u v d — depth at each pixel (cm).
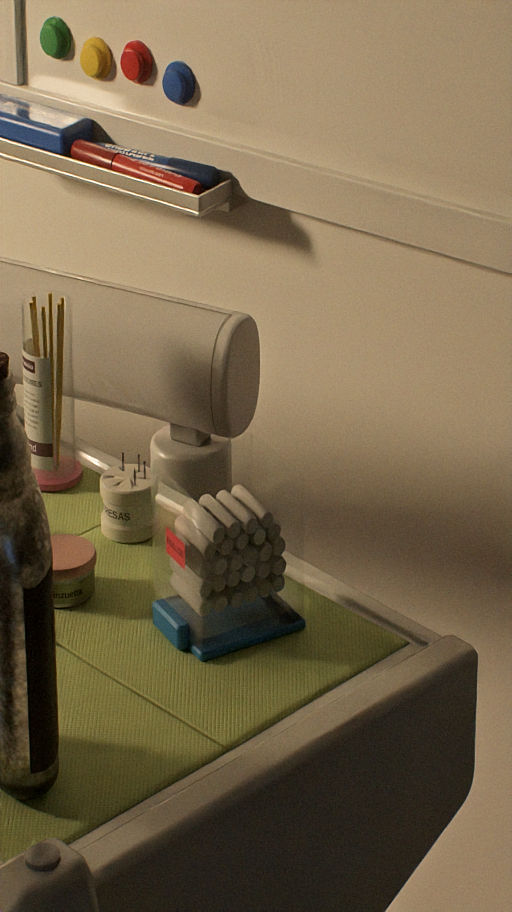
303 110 193.2
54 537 150.5
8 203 217.6
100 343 173.8
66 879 118.1
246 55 195.2
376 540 202.1
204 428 172.4
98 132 206.0
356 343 197.8
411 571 200.7
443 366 193.0
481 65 181.9
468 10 181.3
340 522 203.9
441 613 199.9
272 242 200.3
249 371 172.7
